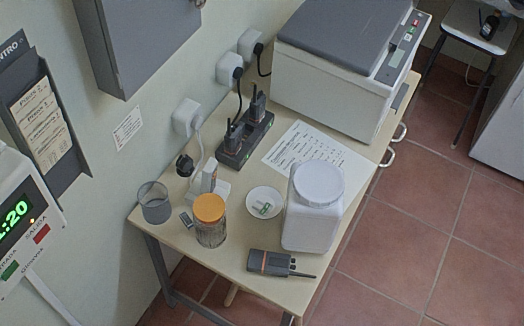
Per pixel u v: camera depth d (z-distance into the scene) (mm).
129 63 917
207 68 1421
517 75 1974
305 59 1390
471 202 2318
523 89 1945
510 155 2282
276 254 1264
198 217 1173
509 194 2360
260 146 1502
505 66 2452
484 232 2226
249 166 1456
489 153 2342
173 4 966
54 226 847
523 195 2363
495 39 2064
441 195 2330
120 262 1444
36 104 799
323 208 1108
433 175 2396
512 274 2109
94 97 987
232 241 1312
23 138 795
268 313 1947
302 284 1255
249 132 1507
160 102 1253
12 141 821
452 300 2024
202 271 2032
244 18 1505
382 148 1529
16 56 742
